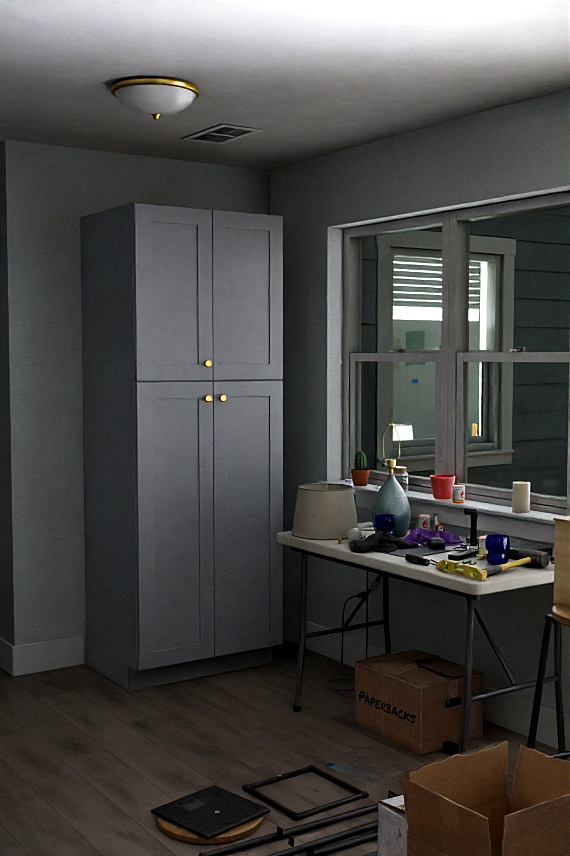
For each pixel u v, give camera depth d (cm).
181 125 440.6
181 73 359.7
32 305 480.4
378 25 307.6
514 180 402.9
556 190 392.8
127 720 425.4
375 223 488.7
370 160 474.9
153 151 496.4
